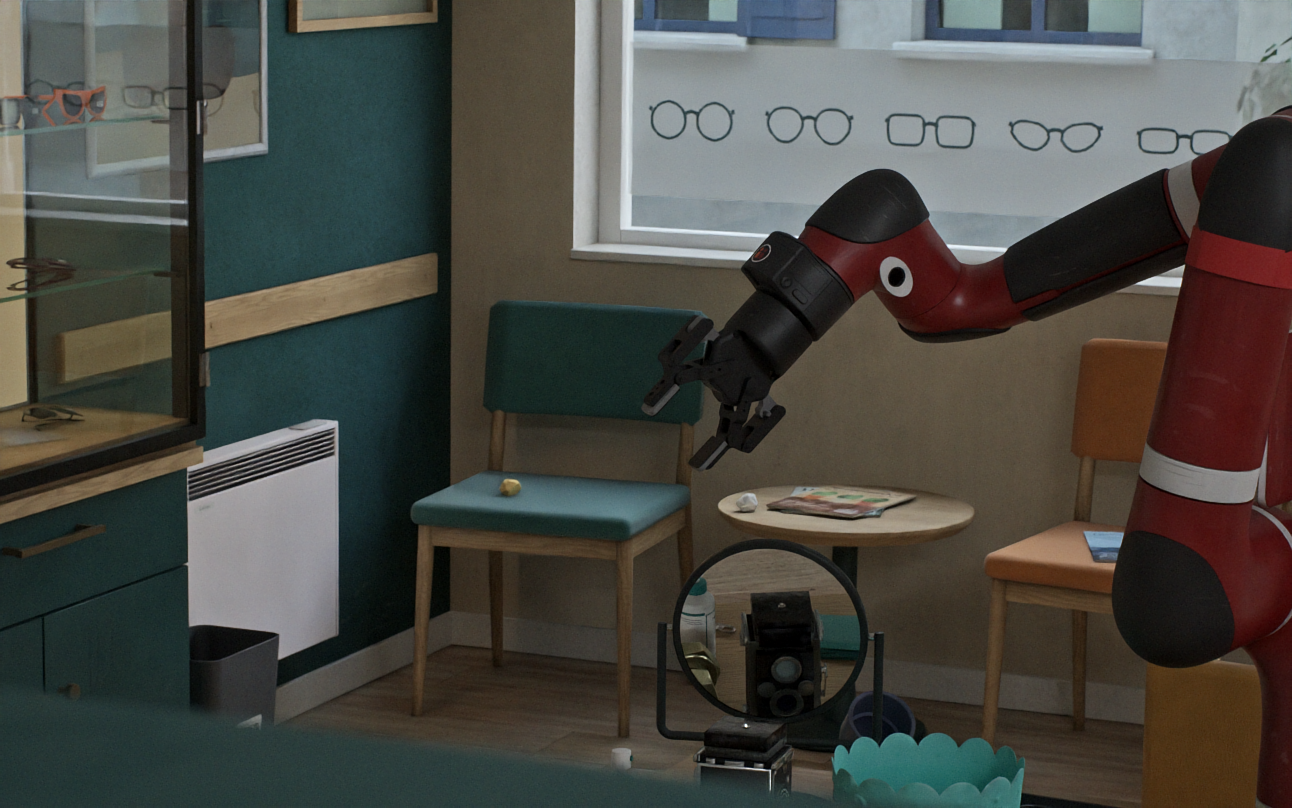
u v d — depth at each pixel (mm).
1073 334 6687
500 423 7039
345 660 6901
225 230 6332
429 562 6690
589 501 6682
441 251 7196
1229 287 2888
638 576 7169
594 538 6543
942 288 3175
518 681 7039
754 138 7077
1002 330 3197
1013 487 6787
